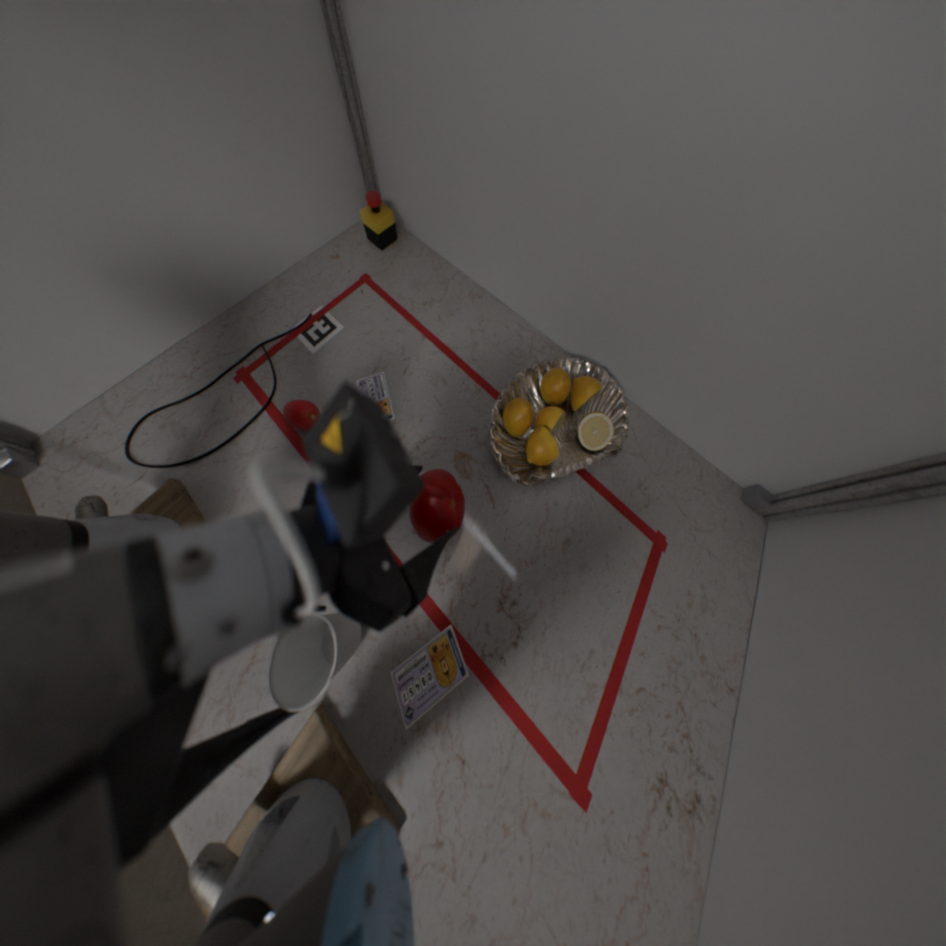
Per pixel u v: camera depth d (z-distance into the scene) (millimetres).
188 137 370
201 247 436
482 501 401
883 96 183
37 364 359
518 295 524
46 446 387
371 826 159
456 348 510
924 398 251
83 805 68
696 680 333
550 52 286
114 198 345
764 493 408
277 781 263
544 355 519
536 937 247
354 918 122
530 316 535
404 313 535
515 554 376
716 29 212
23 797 60
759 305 292
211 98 370
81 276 354
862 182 208
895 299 229
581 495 416
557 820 278
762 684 315
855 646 263
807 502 359
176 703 114
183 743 116
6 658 61
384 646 325
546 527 393
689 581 378
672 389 421
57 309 351
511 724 305
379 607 155
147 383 438
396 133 489
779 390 326
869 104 188
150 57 317
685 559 389
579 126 306
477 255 534
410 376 478
